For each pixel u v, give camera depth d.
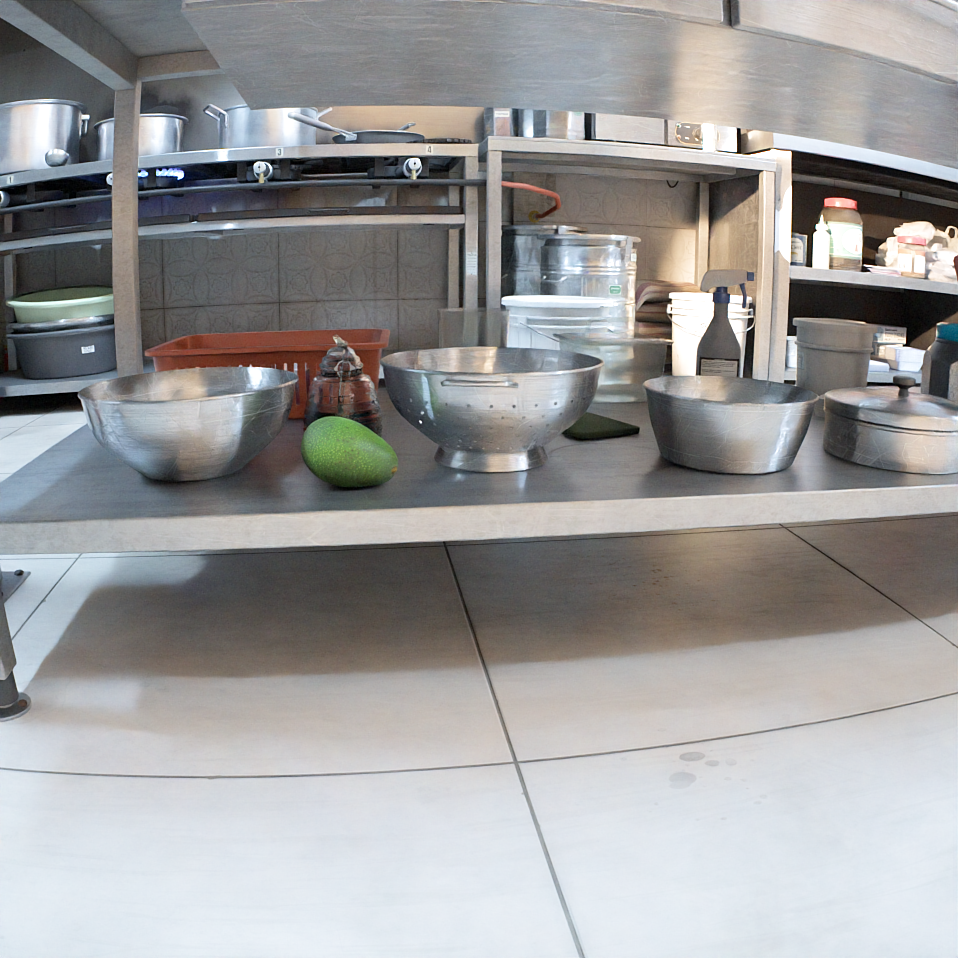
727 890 0.552
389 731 0.782
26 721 0.747
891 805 0.630
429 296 3.073
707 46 0.741
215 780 0.687
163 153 2.453
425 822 0.645
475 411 0.813
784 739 0.753
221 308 2.963
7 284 2.727
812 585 1.134
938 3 0.627
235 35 0.698
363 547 1.294
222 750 0.735
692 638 0.980
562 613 1.056
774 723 0.783
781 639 0.969
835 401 0.959
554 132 2.536
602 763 0.729
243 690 0.849
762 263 2.574
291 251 2.948
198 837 0.606
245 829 0.623
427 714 0.814
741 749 0.741
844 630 0.985
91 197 2.239
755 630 0.996
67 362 2.478
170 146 2.471
